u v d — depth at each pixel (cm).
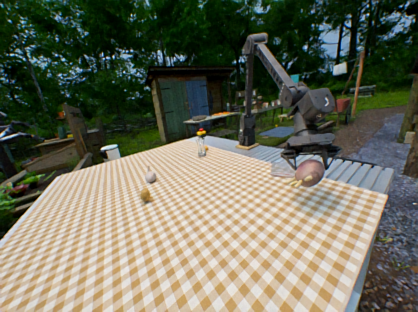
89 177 94.6
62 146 274.3
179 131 555.0
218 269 31.5
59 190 82.4
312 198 47.4
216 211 48.3
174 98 524.0
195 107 575.9
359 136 333.6
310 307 24.0
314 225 38.1
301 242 34.4
